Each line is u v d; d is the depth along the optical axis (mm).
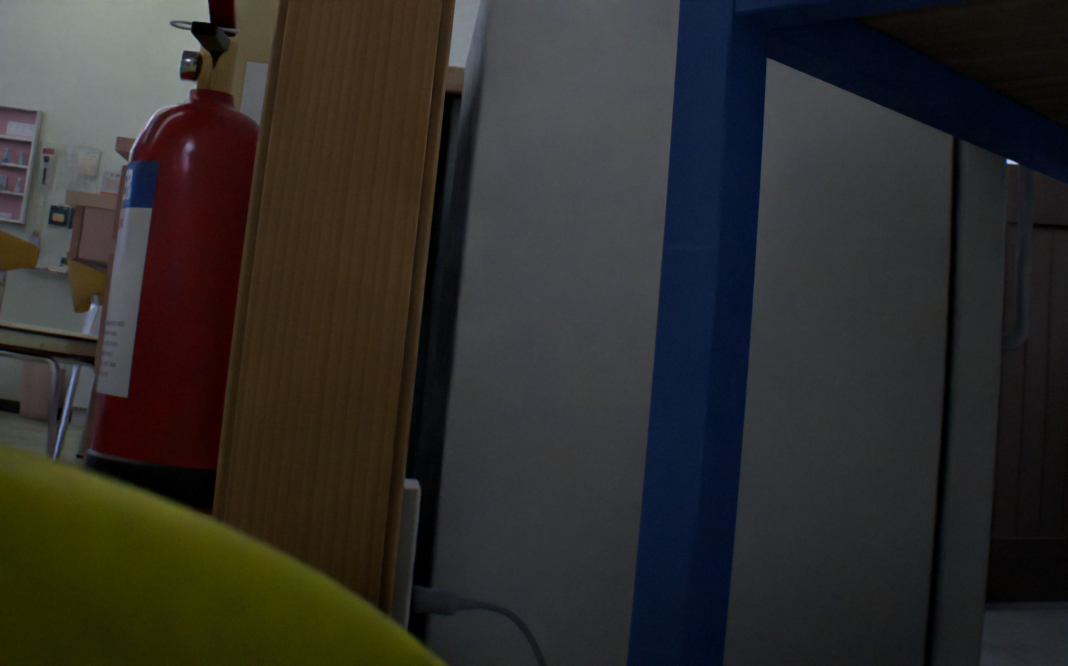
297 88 912
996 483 2900
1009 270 3044
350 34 926
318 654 95
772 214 1072
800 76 1106
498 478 997
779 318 1050
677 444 678
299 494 839
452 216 1399
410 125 913
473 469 997
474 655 958
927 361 1050
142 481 1039
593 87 1088
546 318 1034
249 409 851
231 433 853
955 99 922
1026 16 801
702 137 723
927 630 1001
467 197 1080
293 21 925
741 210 716
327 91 914
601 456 1008
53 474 74
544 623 969
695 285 699
